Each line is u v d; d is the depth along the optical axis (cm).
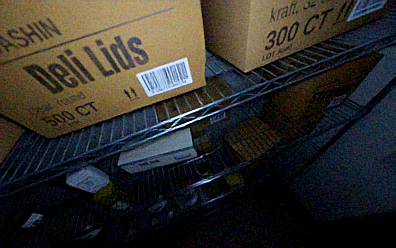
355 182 82.1
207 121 69.2
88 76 23.1
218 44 37.3
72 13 17.5
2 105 23.0
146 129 26.1
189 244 150.8
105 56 21.6
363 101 64.6
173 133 61.2
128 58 22.6
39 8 16.5
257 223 150.2
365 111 60.1
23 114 24.9
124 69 23.7
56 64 20.8
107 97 26.7
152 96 29.6
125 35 20.4
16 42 18.0
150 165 61.0
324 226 120.8
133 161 56.1
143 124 83.2
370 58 46.4
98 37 19.8
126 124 79.1
